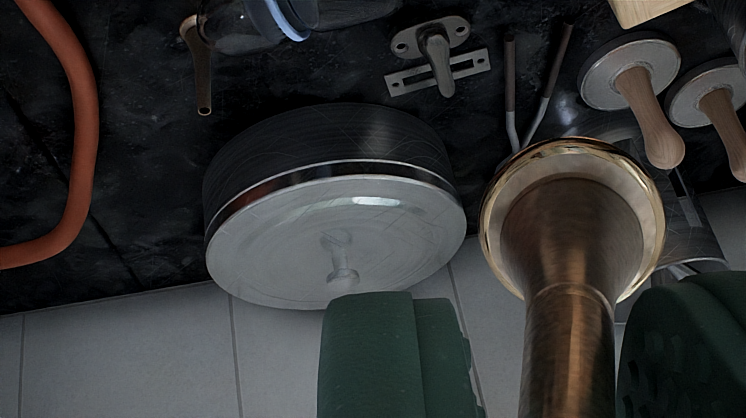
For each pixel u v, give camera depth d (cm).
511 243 9.0
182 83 45.5
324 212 48.4
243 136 50.0
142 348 64.7
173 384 62.8
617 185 9.2
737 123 52.7
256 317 65.8
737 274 6.0
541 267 7.9
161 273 65.3
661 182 52.4
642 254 9.1
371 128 48.9
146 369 63.6
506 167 9.8
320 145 47.6
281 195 46.6
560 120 55.9
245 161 48.9
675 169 58.9
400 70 48.1
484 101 52.4
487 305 65.3
